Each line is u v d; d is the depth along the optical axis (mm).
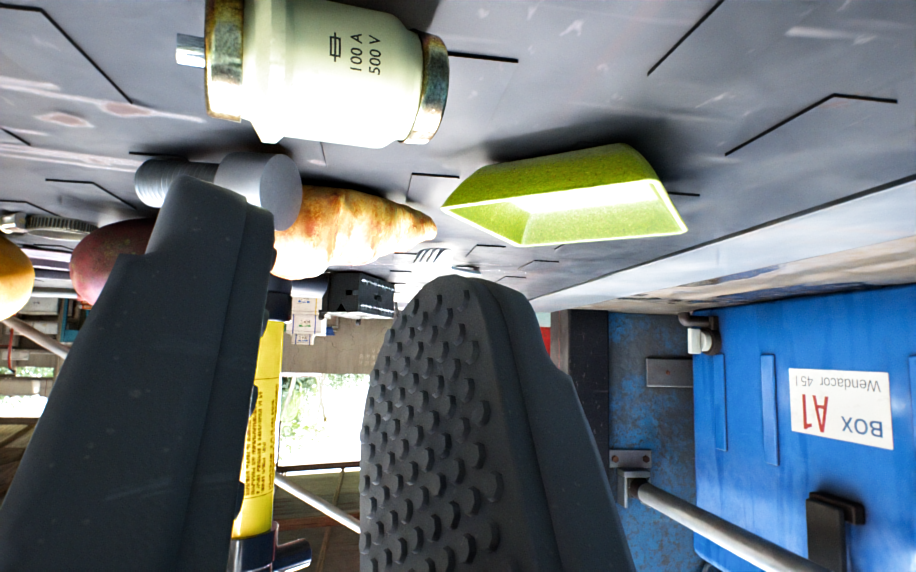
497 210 253
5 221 334
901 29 129
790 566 560
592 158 195
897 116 174
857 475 567
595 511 54
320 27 108
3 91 174
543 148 209
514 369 63
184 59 110
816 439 621
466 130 191
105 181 268
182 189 54
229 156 207
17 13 130
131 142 215
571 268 495
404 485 72
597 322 926
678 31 132
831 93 160
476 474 59
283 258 250
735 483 754
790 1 118
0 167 250
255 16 106
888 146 198
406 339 83
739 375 756
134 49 147
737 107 171
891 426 533
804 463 637
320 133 120
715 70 147
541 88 162
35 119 195
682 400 971
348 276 547
